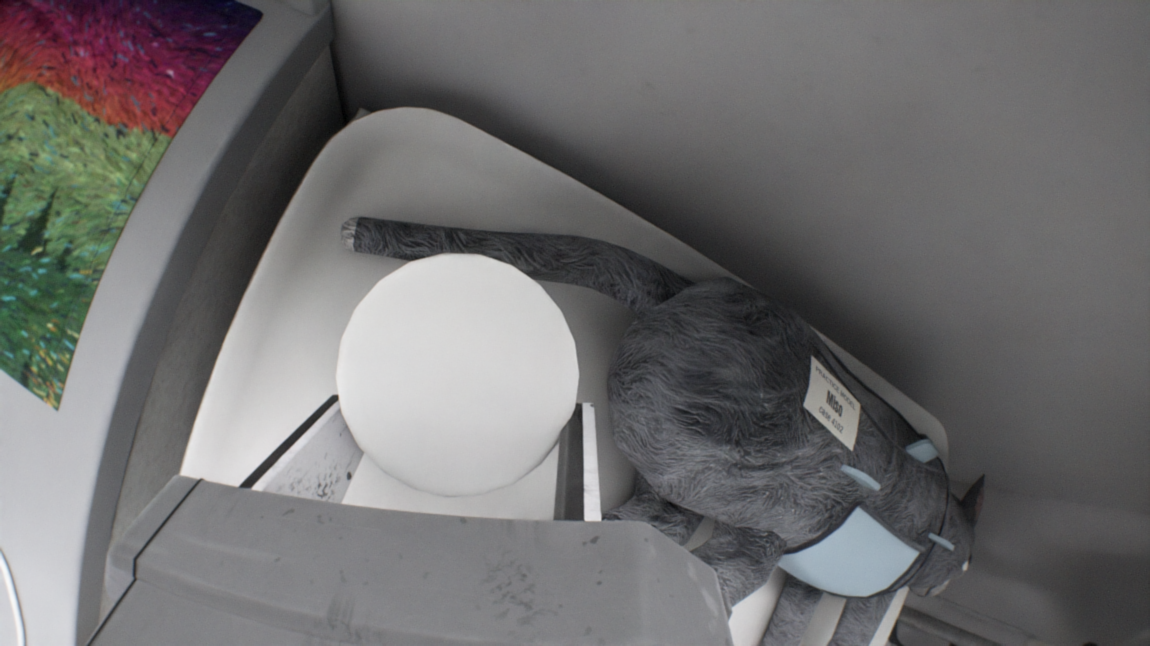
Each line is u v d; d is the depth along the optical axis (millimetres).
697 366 194
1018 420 332
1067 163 105
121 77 148
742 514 213
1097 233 118
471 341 113
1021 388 274
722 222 277
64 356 139
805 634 338
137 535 56
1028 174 122
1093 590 394
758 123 182
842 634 276
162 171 159
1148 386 165
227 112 170
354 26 210
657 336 209
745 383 190
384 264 241
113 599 57
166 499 65
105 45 142
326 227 228
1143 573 320
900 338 309
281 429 218
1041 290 171
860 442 214
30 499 125
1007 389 289
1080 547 452
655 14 148
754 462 191
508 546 64
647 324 218
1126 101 69
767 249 284
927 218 180
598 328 280
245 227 236
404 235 224
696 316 205
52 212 136
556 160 287
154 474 213
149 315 162
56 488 133
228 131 170
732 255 314
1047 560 500
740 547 224
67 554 131
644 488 265
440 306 111
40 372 133
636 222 264
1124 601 331
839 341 372
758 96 167
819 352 215
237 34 169
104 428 146
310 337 226
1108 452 277
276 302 214
